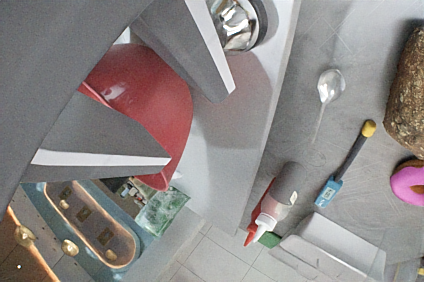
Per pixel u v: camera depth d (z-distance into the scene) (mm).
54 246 5614
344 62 278
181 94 336
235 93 334
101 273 5888
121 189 6737
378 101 280
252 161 444
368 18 214
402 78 194
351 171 412
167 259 1016
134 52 305
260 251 1145
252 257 1130
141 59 301
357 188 432
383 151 329
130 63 285
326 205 519
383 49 227
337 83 305
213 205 840
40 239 5170
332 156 421
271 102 303
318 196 514
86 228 6670
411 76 179
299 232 572
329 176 467
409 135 210
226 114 386
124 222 6715
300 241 568
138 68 287
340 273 553
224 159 512
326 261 563
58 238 6462
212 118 421
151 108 280
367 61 253
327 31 262
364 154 362
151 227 904
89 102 60
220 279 1076
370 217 465
